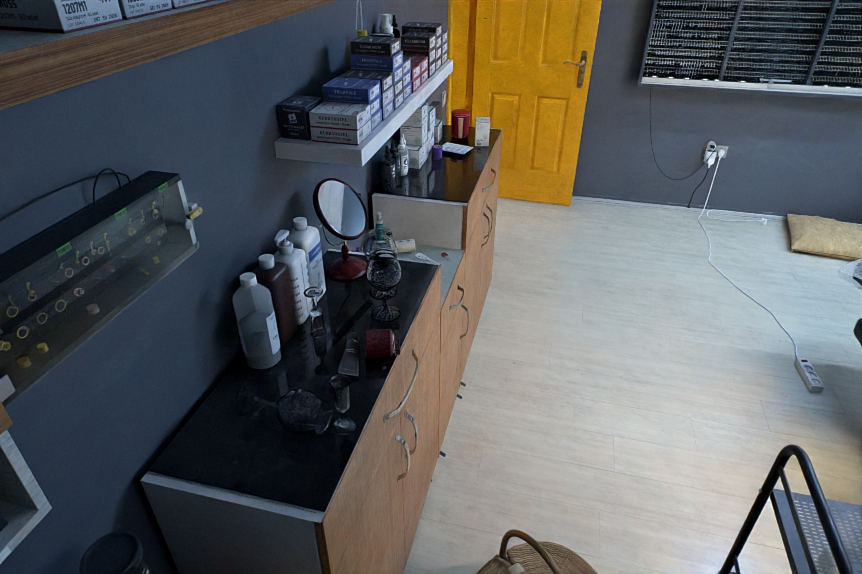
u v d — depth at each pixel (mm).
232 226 1307
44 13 569
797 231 3790
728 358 2829
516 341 2937
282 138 1457
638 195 4250
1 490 676
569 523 2061
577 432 2422
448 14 3063
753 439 2394
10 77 505
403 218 2185
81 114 865
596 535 2022
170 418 1181
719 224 4050
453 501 2137
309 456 1117
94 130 892
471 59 3987
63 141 840
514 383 2674
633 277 3457
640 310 3169
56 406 894
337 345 1404
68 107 841
